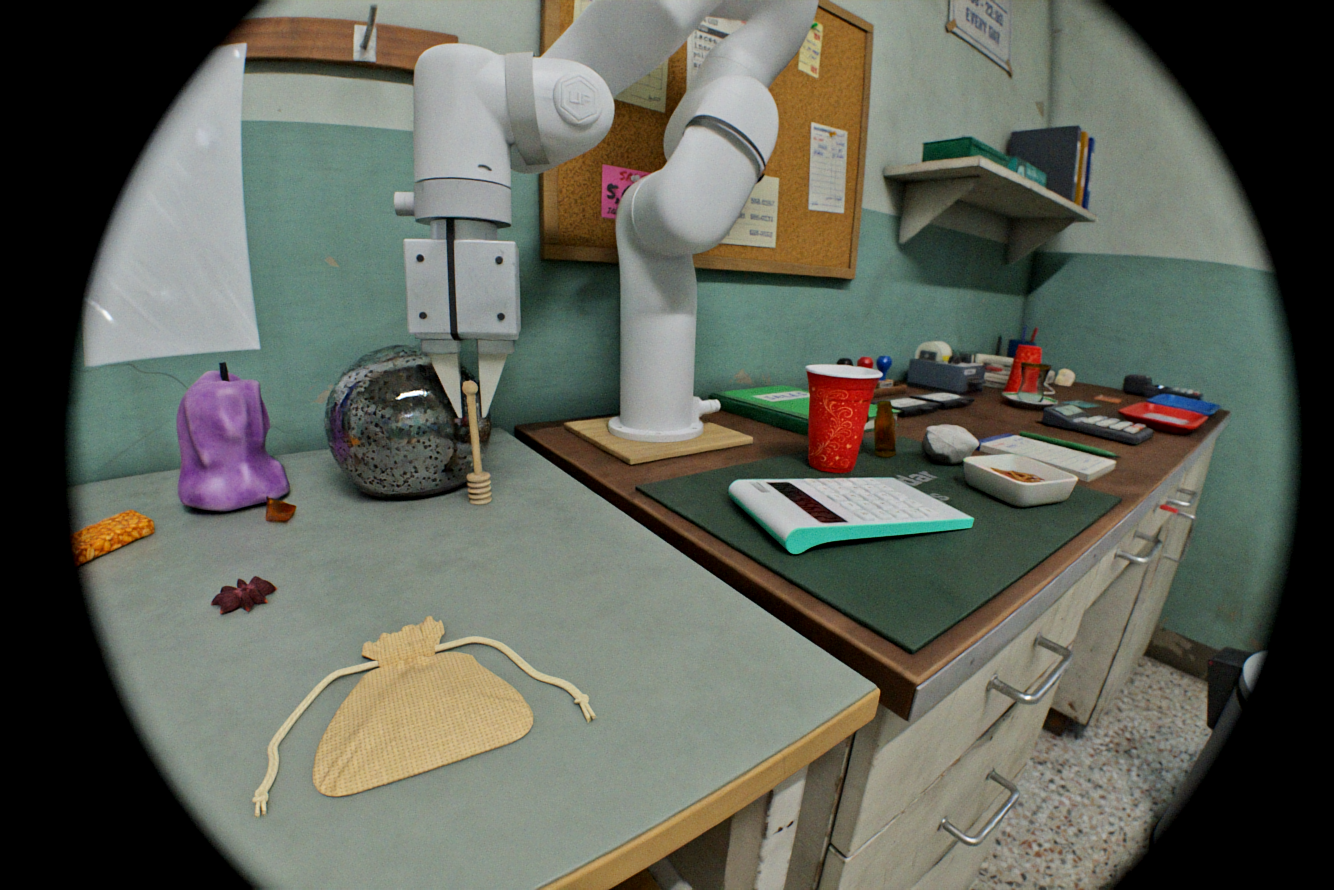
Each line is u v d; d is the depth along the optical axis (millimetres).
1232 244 1120
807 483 486
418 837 175
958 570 375
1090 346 1473
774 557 388
